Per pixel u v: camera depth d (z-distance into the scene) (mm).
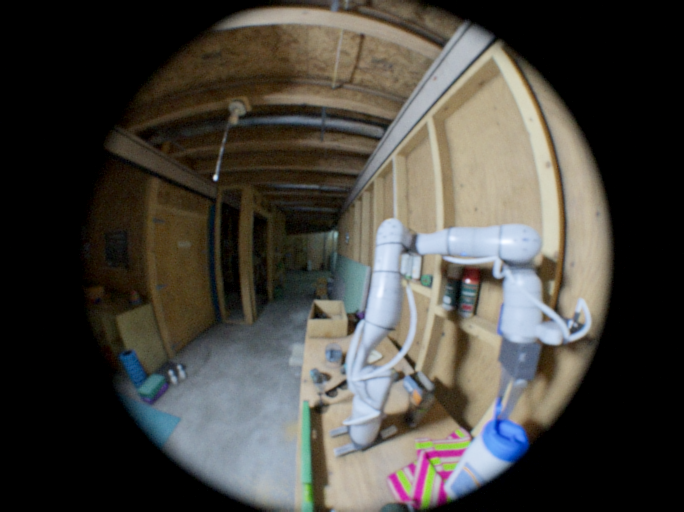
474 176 444
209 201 1818
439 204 568
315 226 7338
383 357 741
